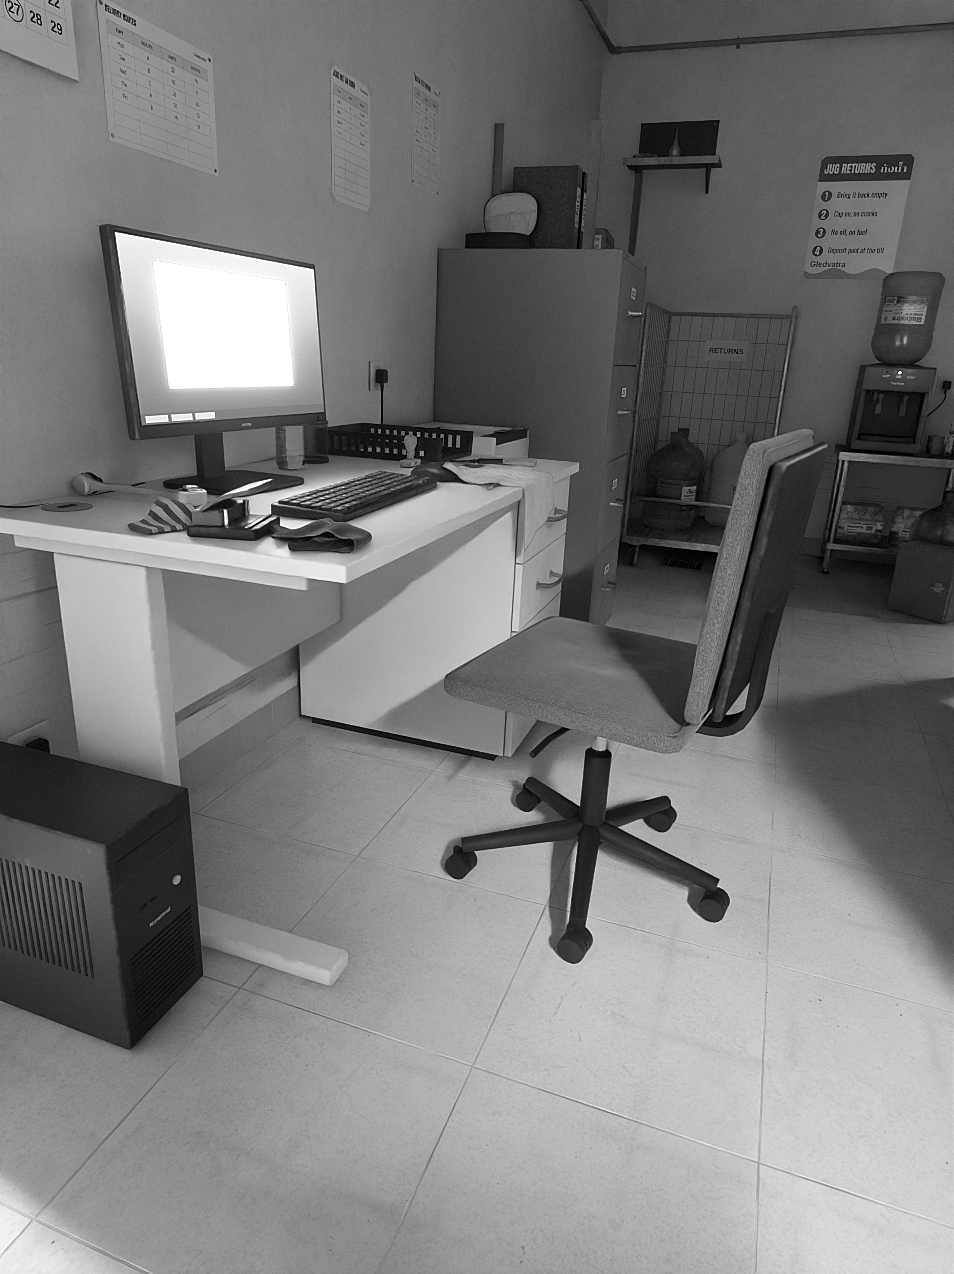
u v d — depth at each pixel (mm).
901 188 3991
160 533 1177
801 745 2283
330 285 2133
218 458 1619
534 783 1843
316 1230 971
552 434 2751
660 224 4401
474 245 2758
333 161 2055
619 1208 1013
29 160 1272
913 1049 1272
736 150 4182
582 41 3871
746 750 2237
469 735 2092
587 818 1615
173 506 1210
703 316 4394
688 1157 1082
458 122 2717
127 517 1272
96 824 1123
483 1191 1026
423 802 1905
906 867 1741
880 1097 1185
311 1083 1165
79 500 1386
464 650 2025
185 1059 1194
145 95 1463
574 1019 1299
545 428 2753
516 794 1959
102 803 1174
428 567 1992
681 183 4310
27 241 1289
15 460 1329
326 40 1954
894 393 3995
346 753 2119
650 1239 979
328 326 2154
